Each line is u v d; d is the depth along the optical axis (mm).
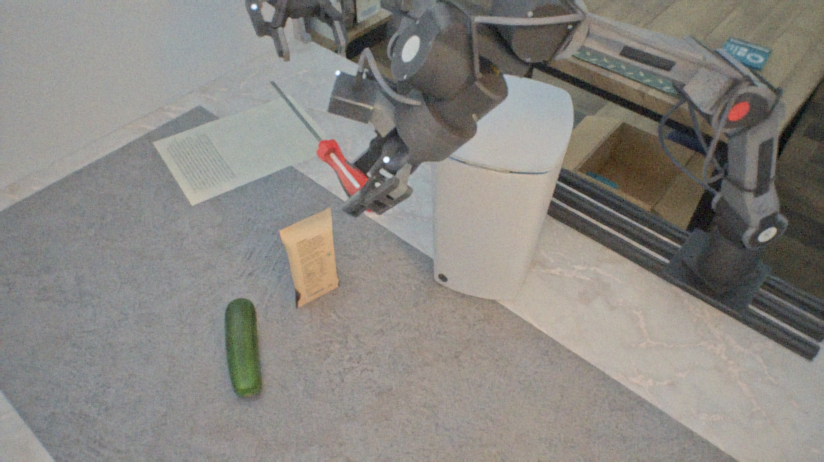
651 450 816
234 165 1190
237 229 1078
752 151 762
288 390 871
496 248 885
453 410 852
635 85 1556
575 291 995
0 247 1046
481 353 914
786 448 822
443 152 626
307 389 872
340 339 928
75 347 915
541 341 929
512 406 857
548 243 1065
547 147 802
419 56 539
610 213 1086
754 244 887
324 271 923
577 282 1008
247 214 1103
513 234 859
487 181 794
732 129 694
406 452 812
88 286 992
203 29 1304
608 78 1583
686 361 910
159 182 1157
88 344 919
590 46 581
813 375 896
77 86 1158
